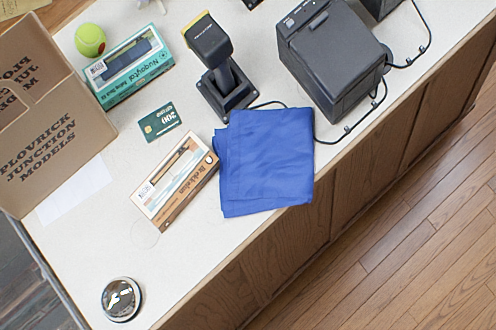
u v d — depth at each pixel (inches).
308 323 88.22
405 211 91.64
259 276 69.64
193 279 52.74
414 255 90.29
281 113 55.49
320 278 89.55
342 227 85.86
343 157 55.31
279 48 54.62
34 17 46.71
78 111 48.76
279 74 56.64
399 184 92.49
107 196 54.22
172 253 53.20
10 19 97.85
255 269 65.94
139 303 51.79
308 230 72.23
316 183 55.04
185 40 50.92
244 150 54.74
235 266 60.52
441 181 92.61
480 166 93.11
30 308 72.89
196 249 53.28
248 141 54.91
